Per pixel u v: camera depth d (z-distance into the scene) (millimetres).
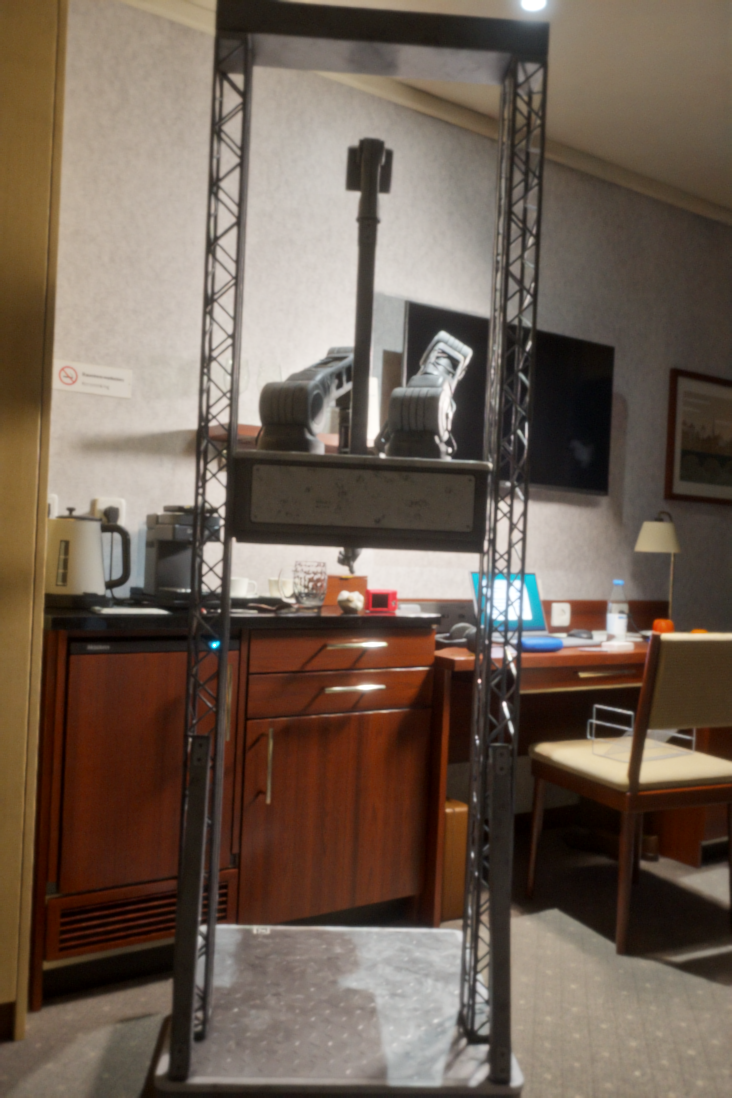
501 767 1611
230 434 1594
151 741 2130
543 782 2802
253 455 1588
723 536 4087
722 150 3435
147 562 2474
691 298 3923
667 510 3877
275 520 1592
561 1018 2099
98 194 2545
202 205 2711
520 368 1627
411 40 1609
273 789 2307
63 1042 1908
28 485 1885
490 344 1713
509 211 1621
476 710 1707
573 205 3530
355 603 2502
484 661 1653
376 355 3059
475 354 3136
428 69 1690
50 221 1894
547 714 3485
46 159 1886
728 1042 2026
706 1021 2115
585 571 3622
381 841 2491
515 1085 1507
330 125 2939
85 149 2522
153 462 2652
